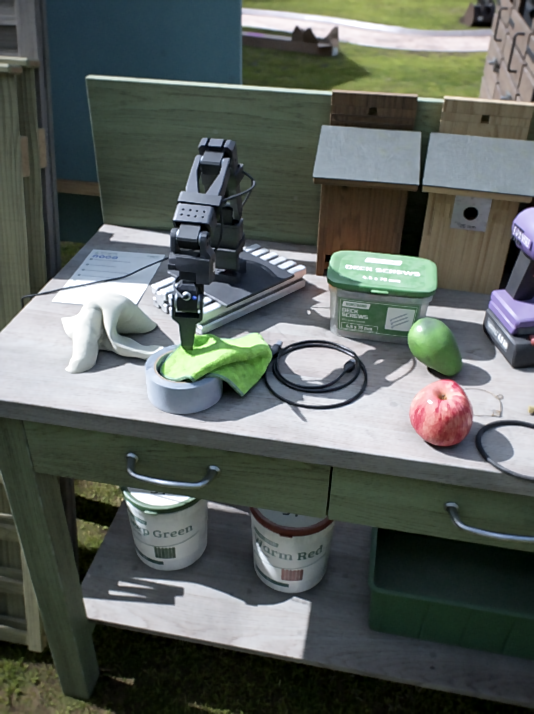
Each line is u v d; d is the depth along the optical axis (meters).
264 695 1.499
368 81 6.203
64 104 1.570
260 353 0.990
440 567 1.530
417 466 0.886
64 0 1.441
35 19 1.172
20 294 1.280
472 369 1.047
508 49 3.063
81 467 1.060
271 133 1.283
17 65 1.148
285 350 1.072
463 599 1.462
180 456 1.004
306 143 1.281
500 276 1.217
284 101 1.245
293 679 1.530
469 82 6.236
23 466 1.086
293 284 1.225
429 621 1.343
